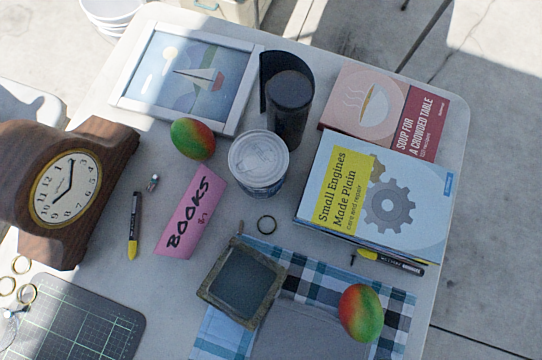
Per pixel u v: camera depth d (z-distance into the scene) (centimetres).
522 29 151.7
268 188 41.3
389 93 52.2
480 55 146.4
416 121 51.0
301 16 149.4
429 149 49.7
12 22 145.3
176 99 53.1
